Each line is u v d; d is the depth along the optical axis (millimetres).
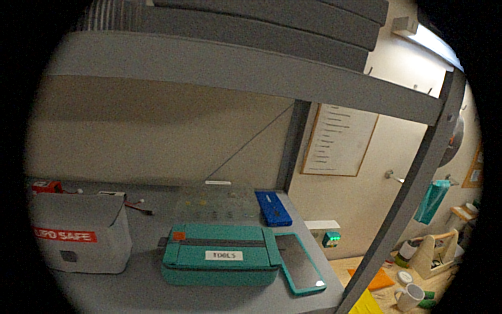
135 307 270
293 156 623
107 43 114
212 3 153
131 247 360
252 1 158
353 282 338
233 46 131
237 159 624
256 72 141
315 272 376
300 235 480
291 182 701
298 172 689
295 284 346
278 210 534
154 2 145
